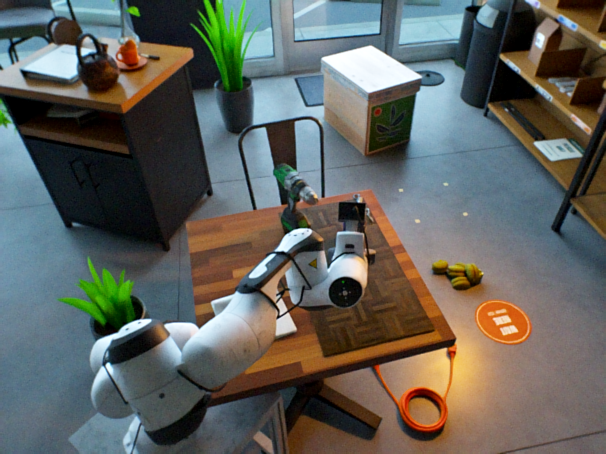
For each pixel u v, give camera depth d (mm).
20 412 1965
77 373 2094
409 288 1451
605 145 2489
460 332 2221
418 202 2921
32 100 2392
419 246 2641
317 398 1957
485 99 3696
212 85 4078
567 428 1883
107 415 836
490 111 3725
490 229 2734
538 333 2211
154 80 2162
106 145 2211
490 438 1859
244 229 1660
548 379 2039
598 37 2434
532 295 2376
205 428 1326
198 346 784
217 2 3108
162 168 2426
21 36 3203
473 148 3348
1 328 2277
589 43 3001
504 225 2757
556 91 2897
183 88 2461
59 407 1979
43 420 1939
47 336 2239
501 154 3288
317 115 3719
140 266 2561
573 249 2607
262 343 856
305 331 1344
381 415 1933
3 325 2289
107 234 2751
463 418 1919
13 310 2355
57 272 2538
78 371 2101
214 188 3055
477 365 2094
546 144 3148
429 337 1324
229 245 1602
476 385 2024
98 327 2004
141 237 2623
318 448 1840
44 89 2095
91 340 2219
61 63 2206
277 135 2017
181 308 2349
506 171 3143
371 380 2048
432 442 1851
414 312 1384
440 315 1379
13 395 2021
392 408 1954
